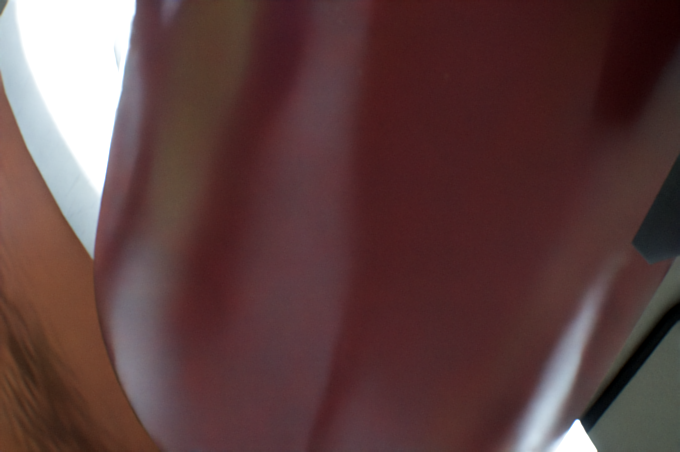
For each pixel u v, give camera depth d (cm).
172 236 12.5
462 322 11.3
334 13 9.6
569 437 31.5
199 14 10.9
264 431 12.9
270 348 12.1
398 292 11.1
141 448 21.1
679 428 73.3
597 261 11.0
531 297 11.1
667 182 8.5
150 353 13.7
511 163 9.9
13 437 22.2
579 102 9.5
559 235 10.6
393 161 10.2
